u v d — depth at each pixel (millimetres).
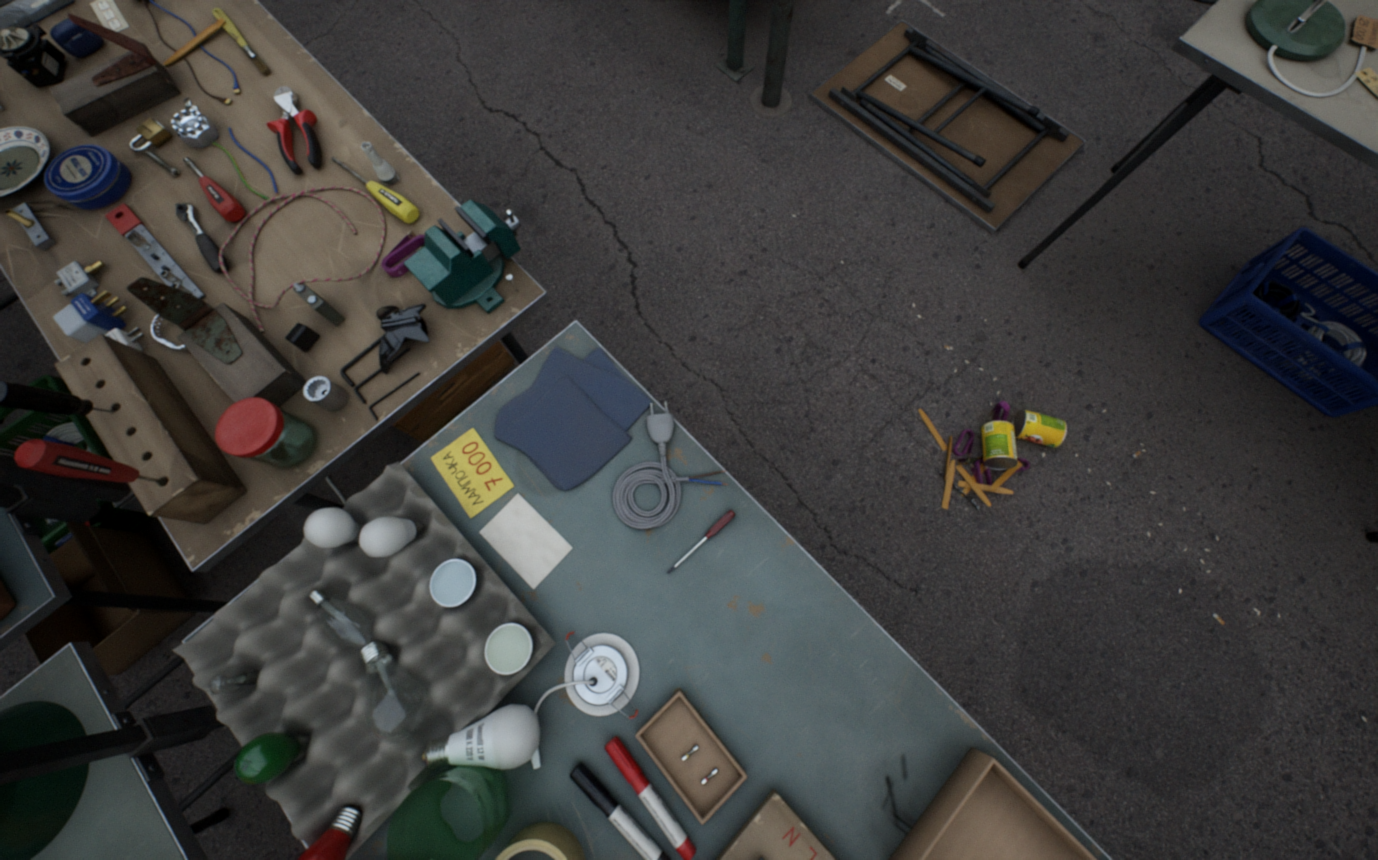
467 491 721
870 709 637
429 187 892
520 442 737
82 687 651
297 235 865
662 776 617
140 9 1029
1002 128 1840
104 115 920
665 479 713
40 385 1416
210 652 648
